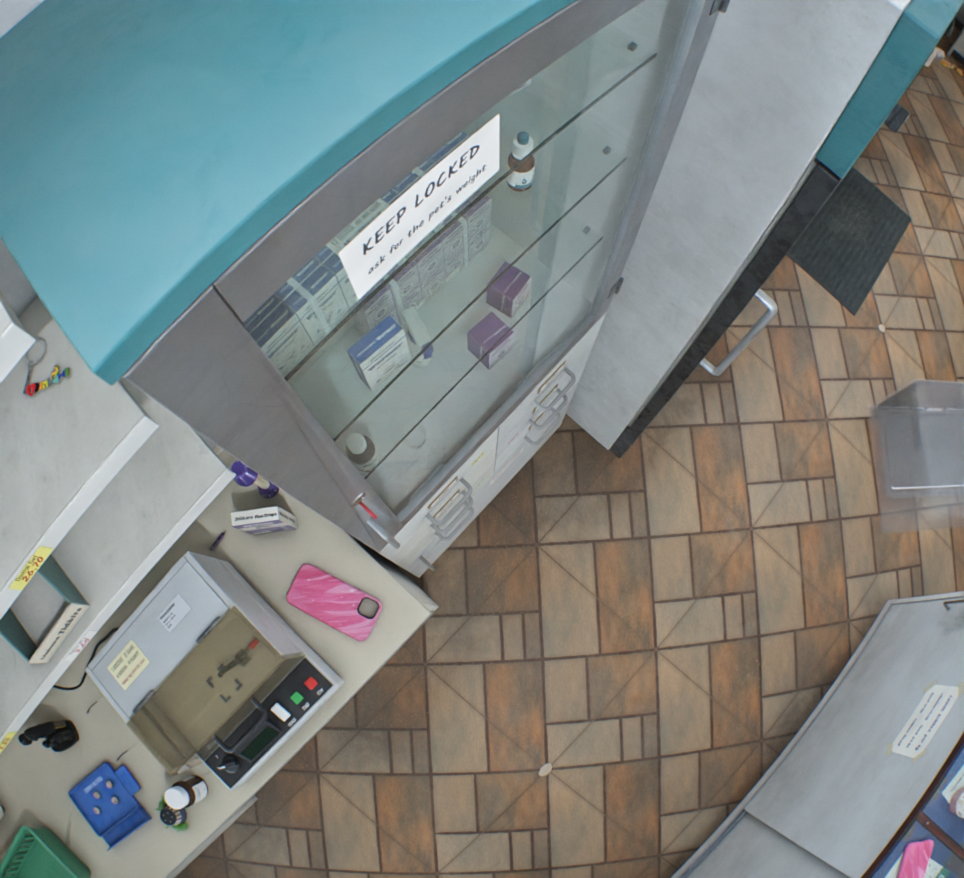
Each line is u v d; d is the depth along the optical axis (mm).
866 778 1325
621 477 2164
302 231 351
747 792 1878
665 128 740
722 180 867
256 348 399
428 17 339
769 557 2091
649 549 2102
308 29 338
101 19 353
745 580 2072
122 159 314
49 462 551
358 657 1159
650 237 1111
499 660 2011
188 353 342
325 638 1167
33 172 315
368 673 1152
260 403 453
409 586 1594
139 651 958
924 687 1394
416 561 1685
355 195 367
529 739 1943
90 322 288
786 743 1920
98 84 333
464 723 1957
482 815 1874
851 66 557
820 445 2193
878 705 1541
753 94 699
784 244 872
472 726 1955
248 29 340
